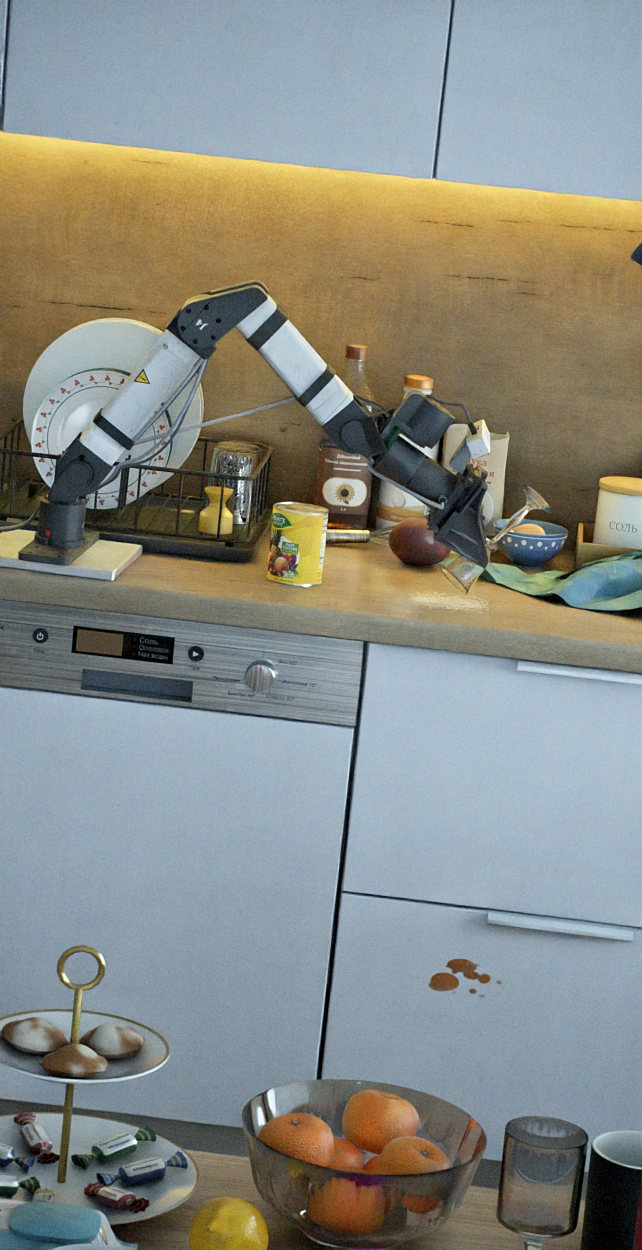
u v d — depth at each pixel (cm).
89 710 420.4
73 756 422.0
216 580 423.0
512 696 415.3
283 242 461.9
